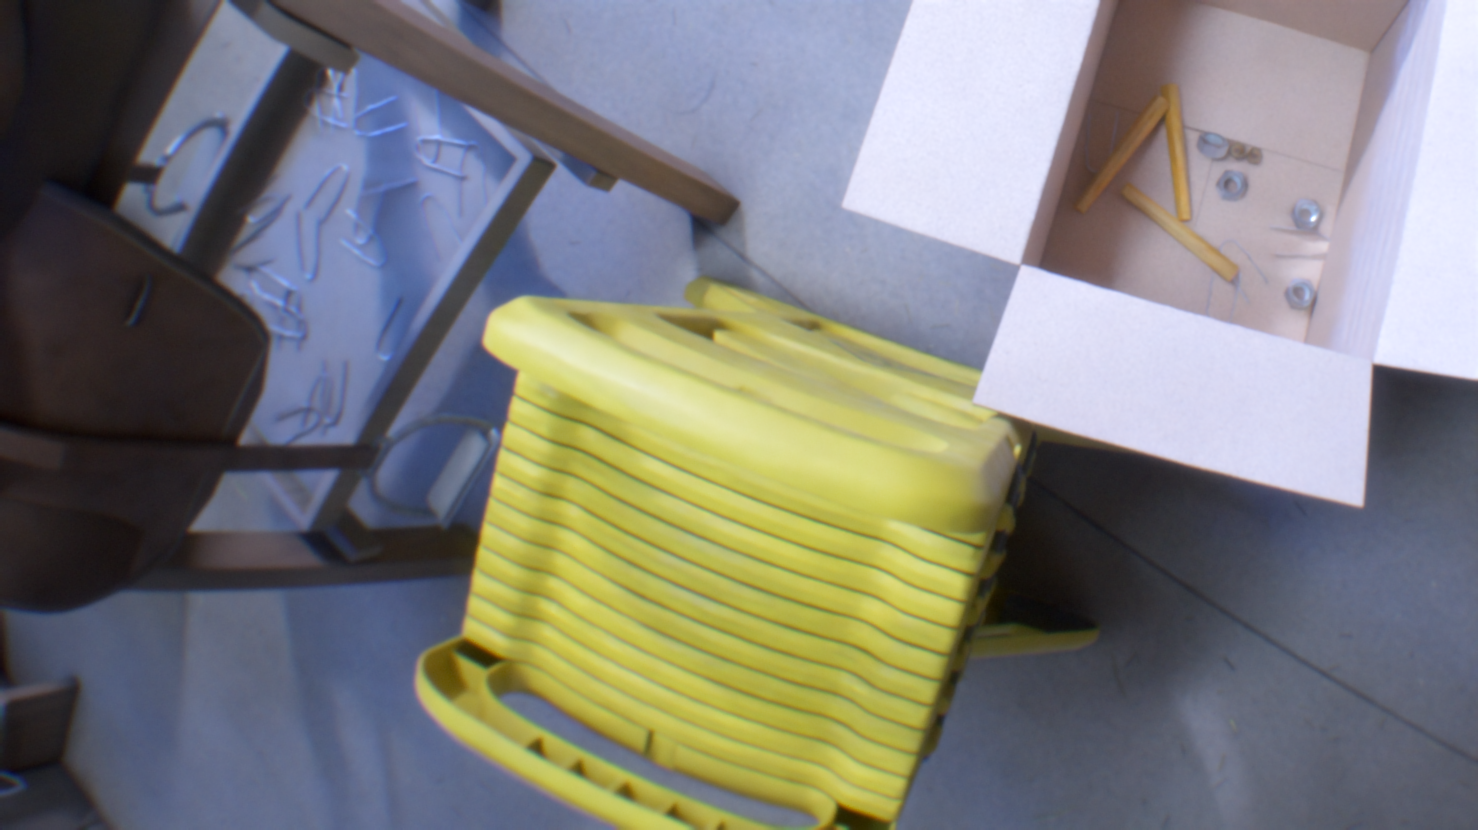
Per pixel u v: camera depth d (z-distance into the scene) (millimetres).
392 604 1229
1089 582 1252
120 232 522
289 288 1002
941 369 1248
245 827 1128
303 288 1006
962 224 954
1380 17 1276
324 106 1044
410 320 1001
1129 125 1331
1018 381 857
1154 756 1207
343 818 1150
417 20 756
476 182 1029
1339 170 1320
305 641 1210
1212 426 856
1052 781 1201
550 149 1048
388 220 1021
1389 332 938
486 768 1185
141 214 1328
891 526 614
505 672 577
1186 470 1278
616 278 1320
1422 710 1213
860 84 1366
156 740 1148
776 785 575
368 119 1041
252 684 1188
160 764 1137
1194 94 1343
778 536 625
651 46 1376
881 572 608
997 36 1005
